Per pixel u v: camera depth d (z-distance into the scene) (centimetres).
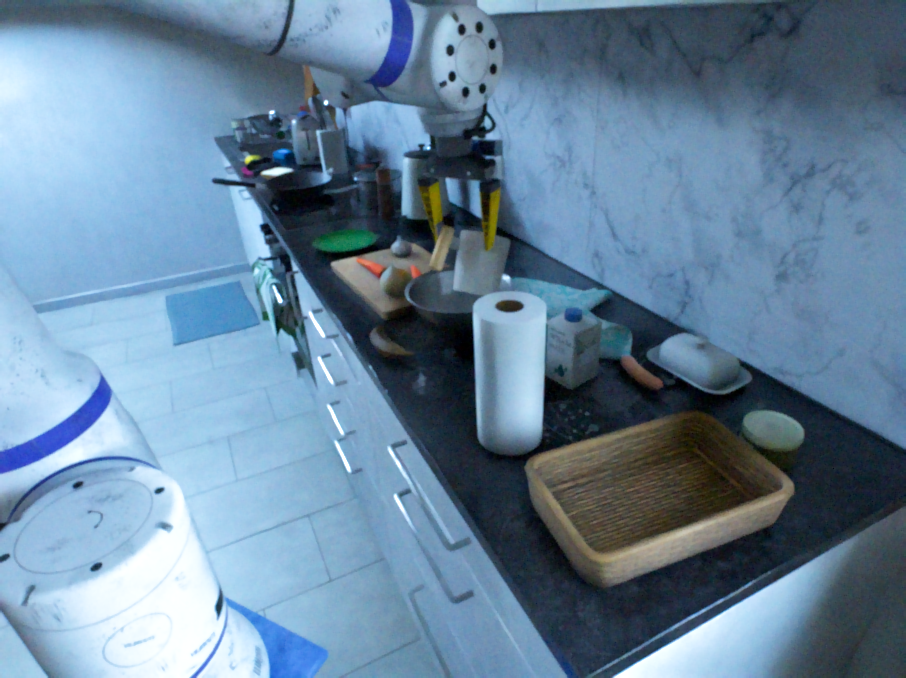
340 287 141.4
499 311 76.2
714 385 95.2
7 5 284.5
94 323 334.7
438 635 124.6
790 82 83.0
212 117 346.2
